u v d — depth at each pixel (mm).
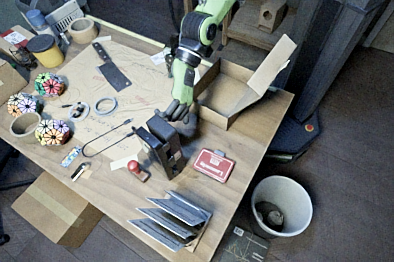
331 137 1631
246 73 743
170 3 1998
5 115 754
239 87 773
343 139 1619
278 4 1825
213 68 756
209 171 608
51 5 881
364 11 806
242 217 1374
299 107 1336
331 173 1495
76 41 928
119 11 2555
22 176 1567
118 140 687
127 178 624
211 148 661
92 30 916
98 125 718
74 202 1229
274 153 1376
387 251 1254
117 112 741
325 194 1426
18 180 1553
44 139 632
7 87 767
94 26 925
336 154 1562
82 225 1258
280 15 1904
